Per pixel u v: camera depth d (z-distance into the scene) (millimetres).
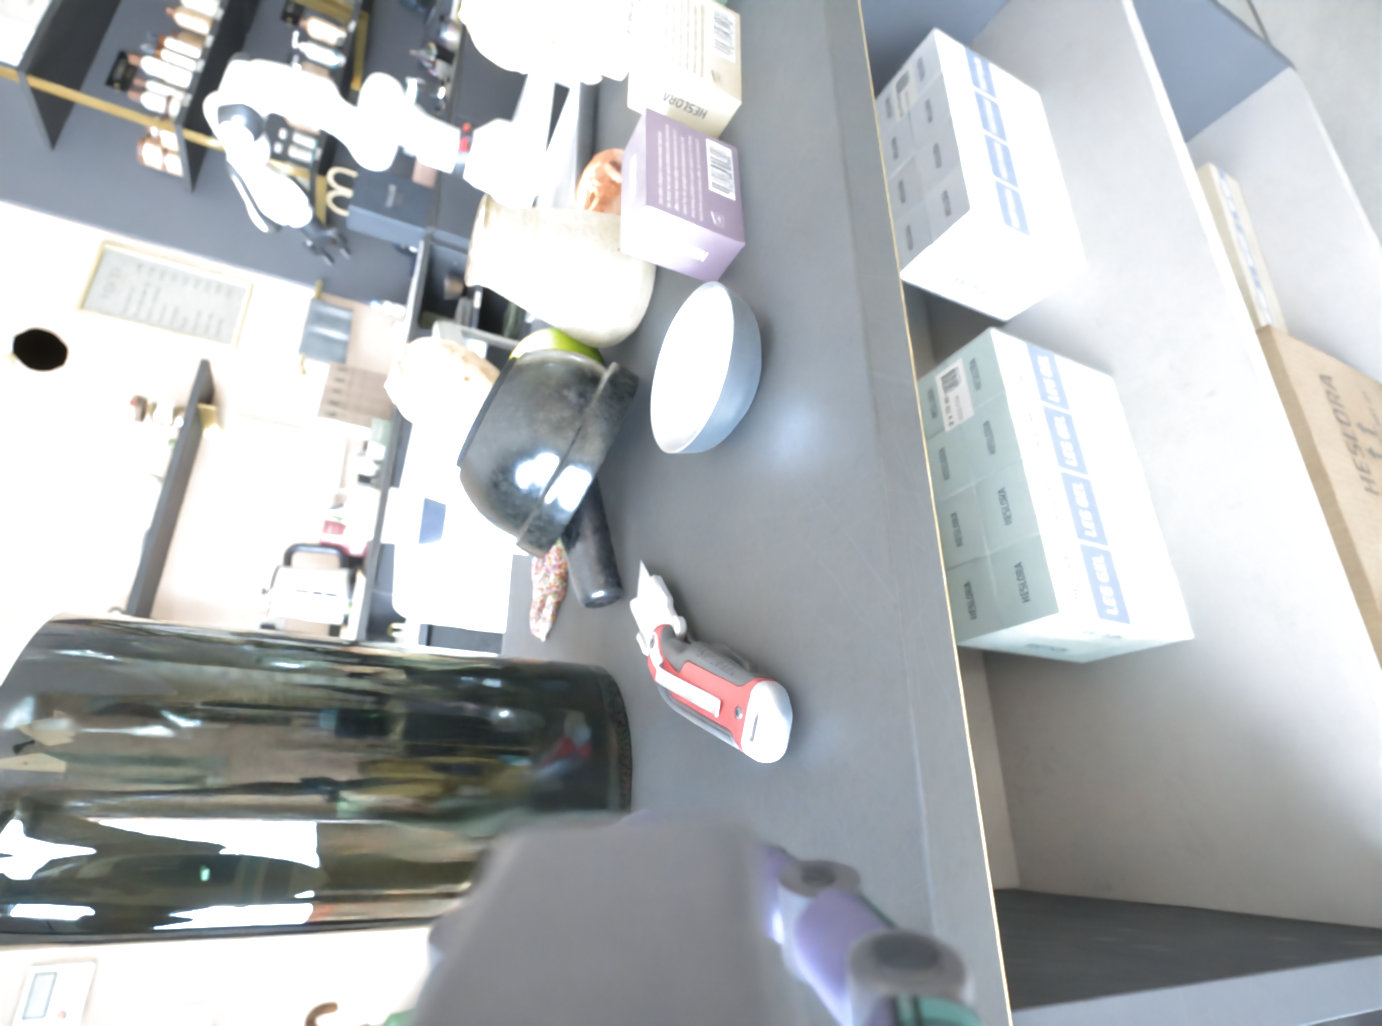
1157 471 512
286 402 2292
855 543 251
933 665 225
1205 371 494
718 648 311
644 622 373
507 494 418
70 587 1877
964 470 500
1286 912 404
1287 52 887
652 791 360
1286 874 407
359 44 2669
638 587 397
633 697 402
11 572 1833
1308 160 758
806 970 93
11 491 1890
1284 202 771
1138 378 537
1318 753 404
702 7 419
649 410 458
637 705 395
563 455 408
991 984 195
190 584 2002
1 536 1849
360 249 2574
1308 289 737
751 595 307
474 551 1045
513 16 589
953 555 496
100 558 1928
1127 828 489
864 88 329
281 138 2583
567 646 527
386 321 2546
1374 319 684
